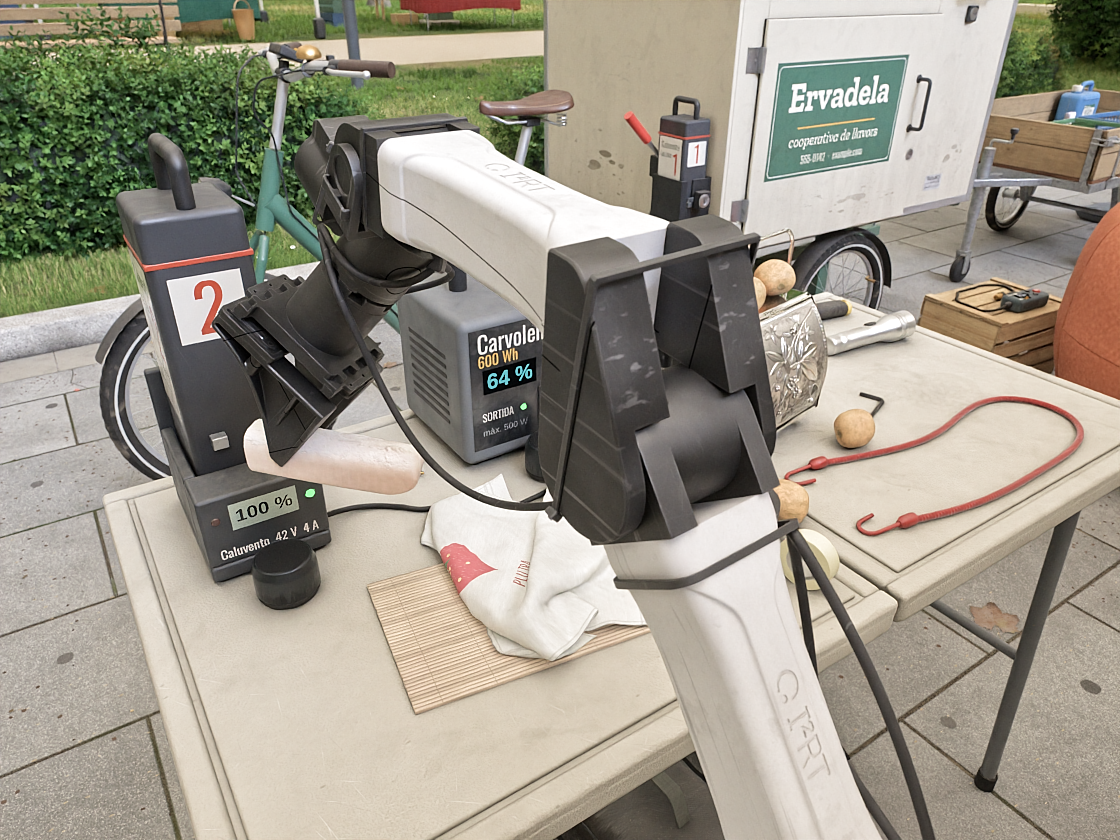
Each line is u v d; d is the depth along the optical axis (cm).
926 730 150.9
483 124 664.9
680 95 217.0
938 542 83.2
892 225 456.2
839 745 35.0
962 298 280.0
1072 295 230.3
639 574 34.8
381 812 56.1
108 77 350.7
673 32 213.0
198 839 54.6
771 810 33.3
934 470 95.3
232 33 1199.7
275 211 191.6
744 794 34.5
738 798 35.0
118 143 348.0
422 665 67.6
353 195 46.4
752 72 202.3
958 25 239.9
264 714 63.4
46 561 192.6
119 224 352.6
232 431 76.4
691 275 34.2
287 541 75.9
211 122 368.7
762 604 34.0
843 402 110.4
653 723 62.9
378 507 87.6
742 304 34.4
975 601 182.1
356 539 83.1
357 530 84.4
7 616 176.1
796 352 94.7
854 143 233.2
